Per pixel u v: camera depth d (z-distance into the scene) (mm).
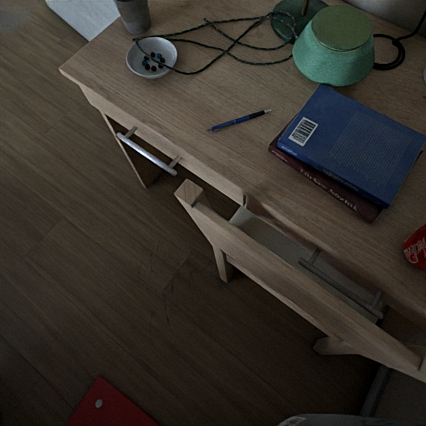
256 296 1338
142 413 1180
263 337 1278
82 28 1820
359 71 773
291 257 954
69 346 1279
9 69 1829
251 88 840
